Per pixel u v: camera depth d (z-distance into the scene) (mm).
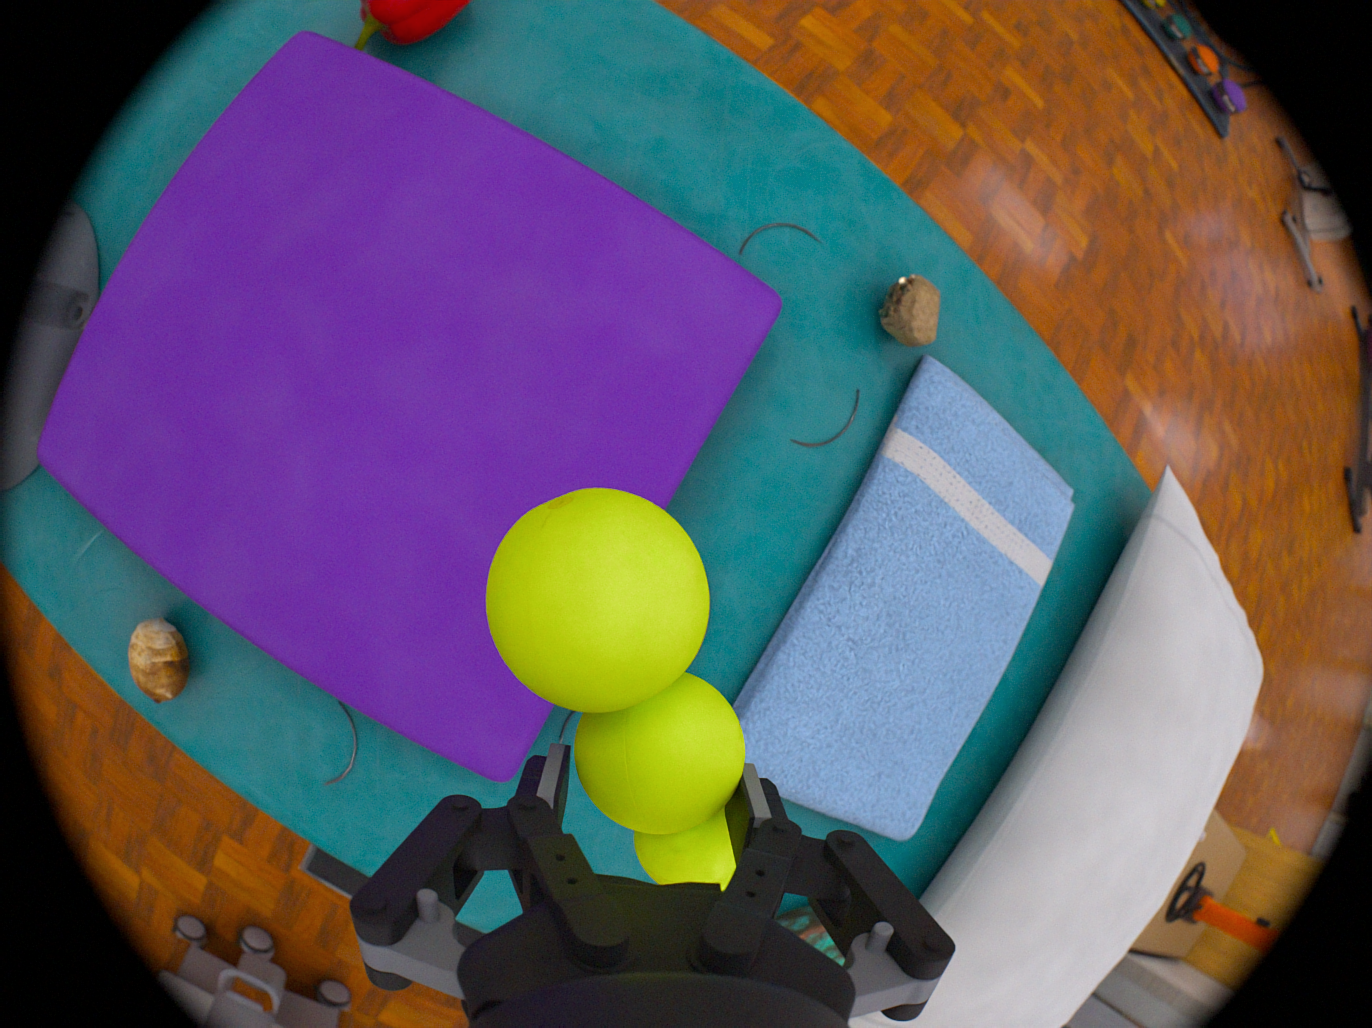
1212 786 504
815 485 446
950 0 1196
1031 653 525
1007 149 1254
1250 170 1812
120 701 756
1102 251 1371
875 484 444
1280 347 1840
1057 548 499
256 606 286
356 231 290
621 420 343
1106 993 956
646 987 75
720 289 355
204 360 267
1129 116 1442
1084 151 1352
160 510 263
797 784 429
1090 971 469
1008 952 419
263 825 857
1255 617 1808
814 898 158
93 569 289
